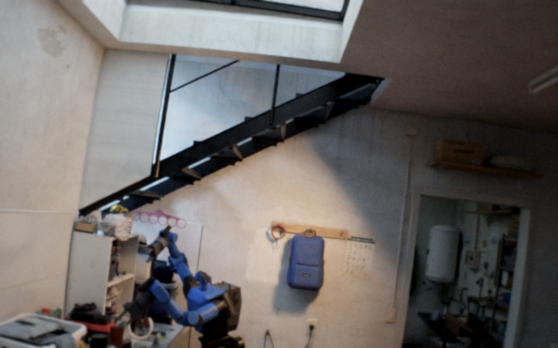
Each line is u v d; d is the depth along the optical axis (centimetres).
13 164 206.2
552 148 369.2
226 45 279.0
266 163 370.8
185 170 303.1
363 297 360.3
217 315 278.2
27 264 226.1
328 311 359.7
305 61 282.7
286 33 279.2
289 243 364.9
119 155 290.9
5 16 181.2
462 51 229.9
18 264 216.8
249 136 295.5
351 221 365.9
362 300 360.1
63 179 262.5
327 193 368.1
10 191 205.8
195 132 374.3
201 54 292.0
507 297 435.2
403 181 368.2
